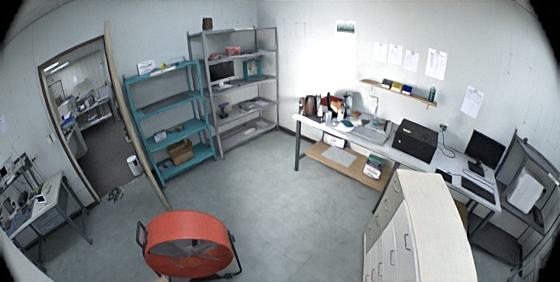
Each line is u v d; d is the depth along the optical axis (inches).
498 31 24.74
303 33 91.61
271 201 84.72
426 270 22.92
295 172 100.74
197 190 90.08
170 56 82.01
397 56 64.76
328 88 97.81
